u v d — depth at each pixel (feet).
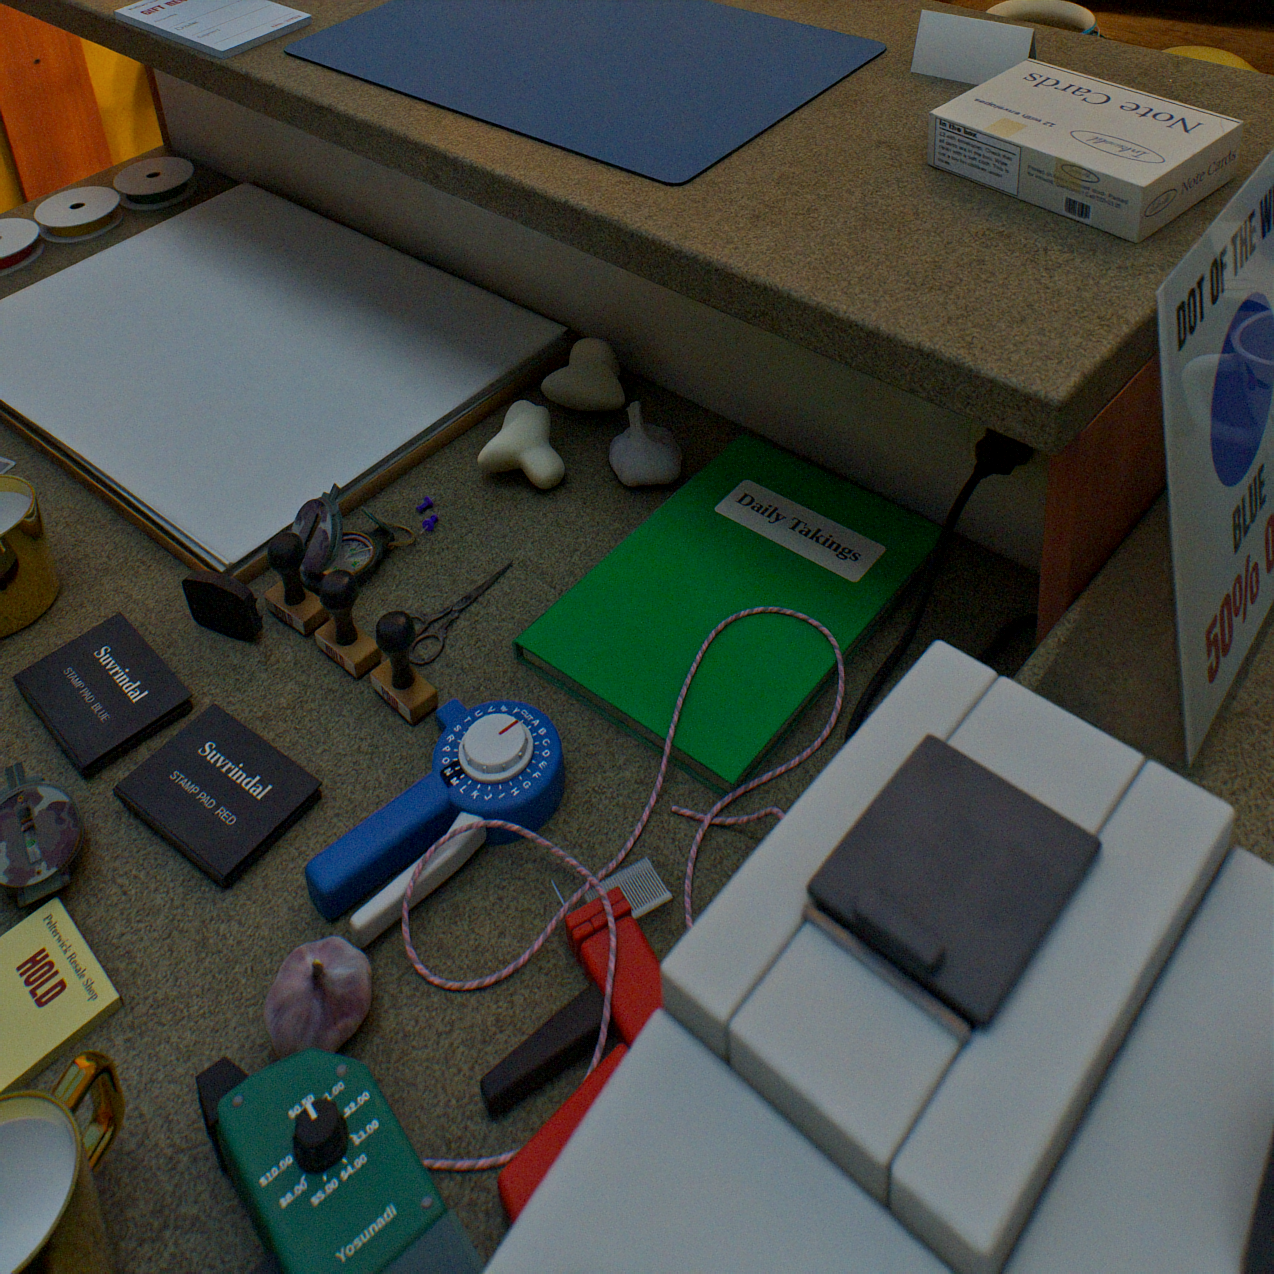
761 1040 1.643
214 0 4.561
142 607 3.686
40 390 4.414
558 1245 1.589
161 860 3.060
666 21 4.224
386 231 5.088
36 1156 2.452
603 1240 1.584
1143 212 2.987
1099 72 3.748
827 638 3.355
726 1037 1.678
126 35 4.532
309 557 3.615
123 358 4.530
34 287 4.942
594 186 3.388
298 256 5.001
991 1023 1.647
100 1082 2.482
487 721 3.120
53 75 8.477
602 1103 1.677
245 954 2.869
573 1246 1.586
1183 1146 1.595
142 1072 2.700
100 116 8.767
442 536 3.825
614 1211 1.600
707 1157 1.619
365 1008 2.688
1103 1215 1.544
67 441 4.184
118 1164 2.577
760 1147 1.616
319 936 2.886
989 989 1.655
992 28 3.698
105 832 3.130
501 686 3.376
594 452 4.081
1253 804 2.494
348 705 3.362
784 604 3.452
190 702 3.379
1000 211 3.169
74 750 3.263
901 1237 1.536
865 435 3.820
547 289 4.555
